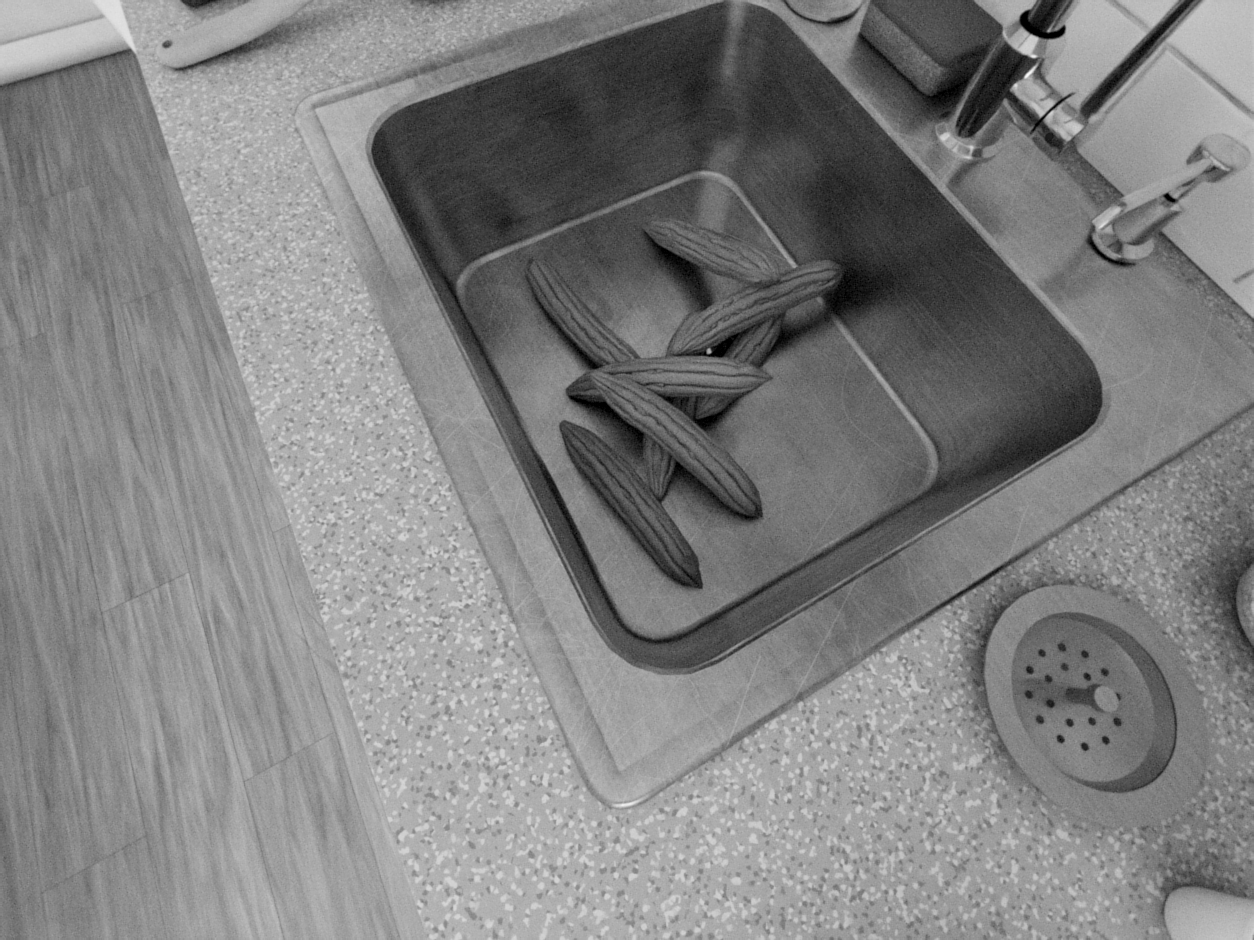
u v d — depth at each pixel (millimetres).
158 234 1469
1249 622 286
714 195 618
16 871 980
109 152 1562
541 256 581
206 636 1126
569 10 463
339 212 377
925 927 250
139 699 1082
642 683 280
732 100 551
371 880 992
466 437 324
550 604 292
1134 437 338
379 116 411
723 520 488
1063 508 319
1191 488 330
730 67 525
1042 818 267
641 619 456
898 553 308
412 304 354
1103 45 384
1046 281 377
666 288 572
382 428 327
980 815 267
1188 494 328
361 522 307
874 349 537
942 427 501
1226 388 352
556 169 534
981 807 268
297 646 1125
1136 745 277
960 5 427
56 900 967
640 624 455
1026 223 395
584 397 502
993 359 426
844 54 451
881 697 284
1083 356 365
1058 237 391
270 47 436
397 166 441
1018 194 404
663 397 473
